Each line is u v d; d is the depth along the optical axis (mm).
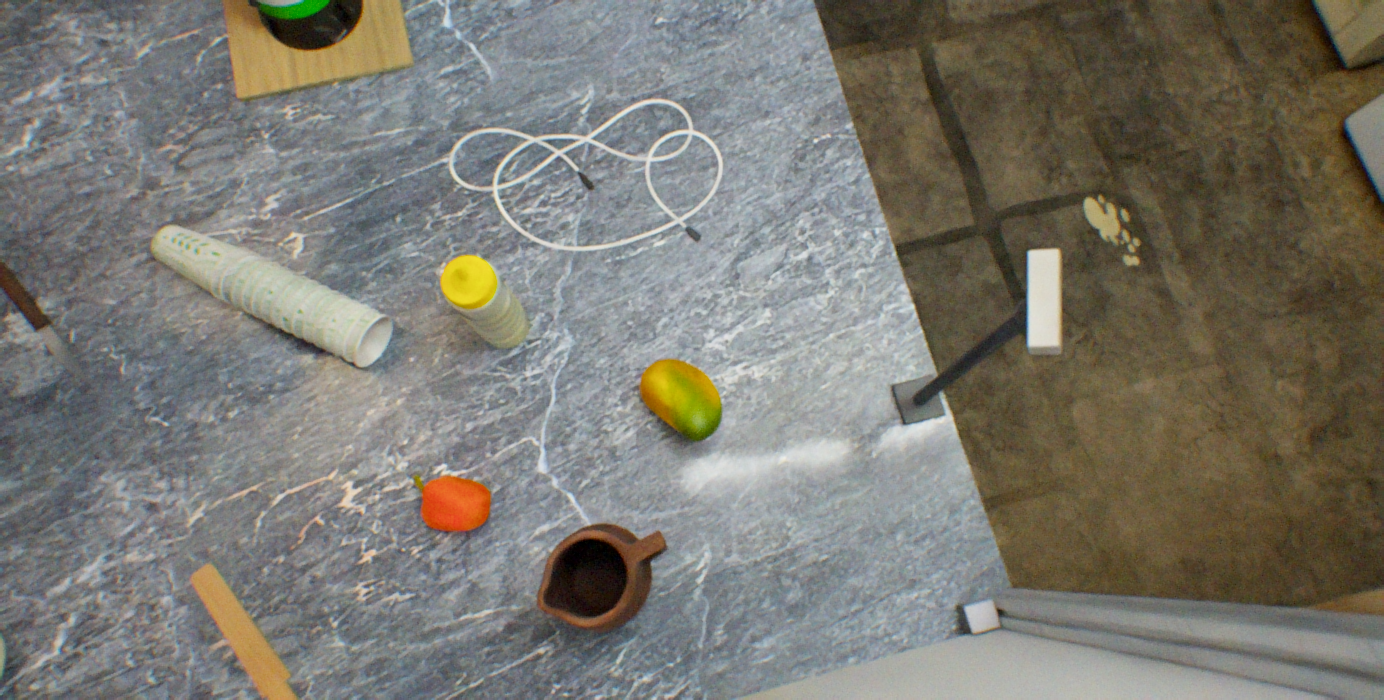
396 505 1181
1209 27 2382
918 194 2247
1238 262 2204
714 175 1316
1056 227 2227
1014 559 2007
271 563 1160
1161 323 2161
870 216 1299
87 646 1133
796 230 1293
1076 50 2361
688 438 1112
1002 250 2211
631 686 1123
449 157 1319
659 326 1251
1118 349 2141
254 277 1186
